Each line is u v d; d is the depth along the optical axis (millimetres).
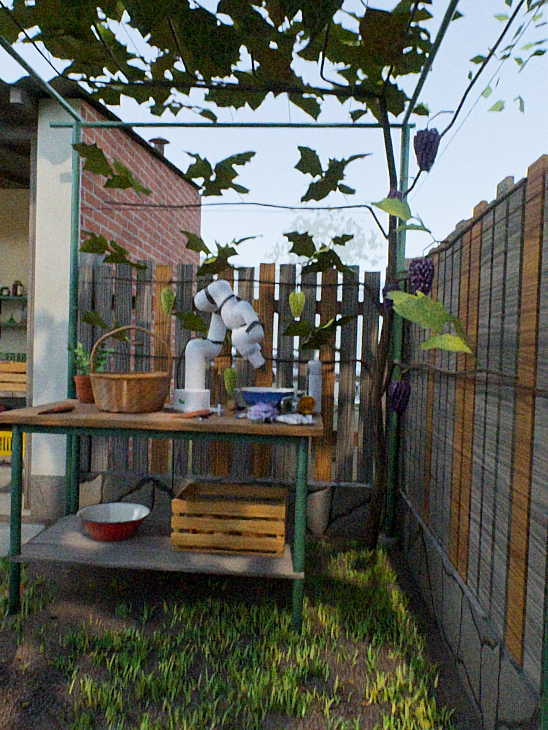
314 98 2738
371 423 3111
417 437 2623
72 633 1992
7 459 3653
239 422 2050
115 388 2171
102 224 3619
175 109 3140
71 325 3081
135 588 2379
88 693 1607
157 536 2381
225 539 2189
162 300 2916
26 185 6005
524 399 1341
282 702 1623
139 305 3188
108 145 3677
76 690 1664
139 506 2486
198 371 2286
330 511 3139
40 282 3276
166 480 3202
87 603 2227
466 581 1773
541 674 1202
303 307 3122
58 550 2183
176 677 1685
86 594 2307
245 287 3142
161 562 2094
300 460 2022
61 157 3247
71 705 1594
